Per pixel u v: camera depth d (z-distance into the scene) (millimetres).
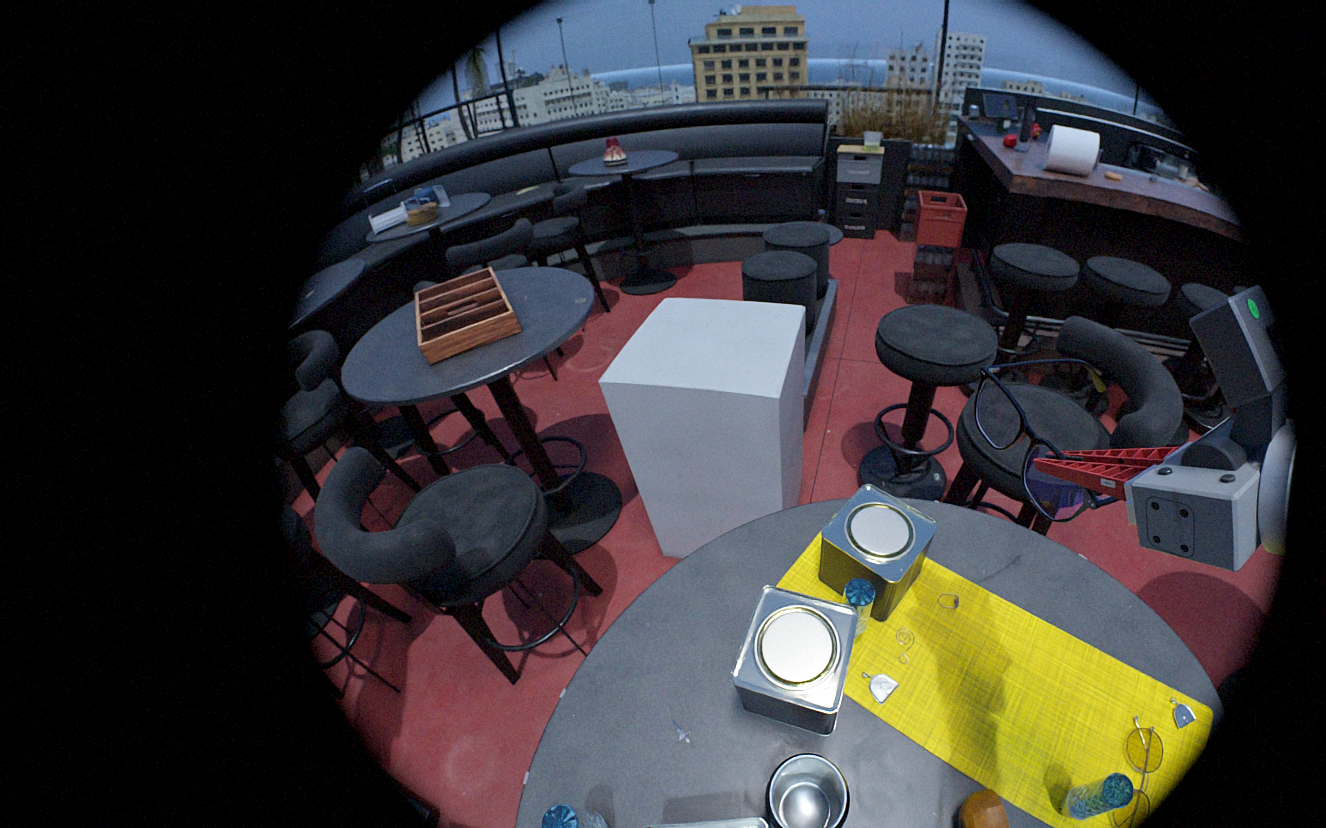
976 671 477
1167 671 458
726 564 586
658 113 3631
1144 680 453
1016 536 607
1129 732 415
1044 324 2669
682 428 1255
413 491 2044
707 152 3878
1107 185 1885
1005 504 1934
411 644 1491
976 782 400
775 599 447
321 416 1400
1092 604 528
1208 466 175
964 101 3700
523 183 3466
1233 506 149
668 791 402
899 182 4174
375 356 1155
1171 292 2332
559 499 1828
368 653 1448
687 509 1528
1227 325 151
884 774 410
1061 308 2578
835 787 387
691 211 3844
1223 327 153
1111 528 1820
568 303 1316
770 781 325
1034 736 424
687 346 1286
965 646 498
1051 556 581
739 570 579
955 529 618
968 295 3015
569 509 1891
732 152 3896
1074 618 517
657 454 1352
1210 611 1508
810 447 2217
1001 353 2361
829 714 373
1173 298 2351
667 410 1216
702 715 454
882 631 515
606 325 3166
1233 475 158
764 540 612
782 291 2236
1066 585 549
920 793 396
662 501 1520
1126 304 1842
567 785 401
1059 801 377
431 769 1188
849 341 2934
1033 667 476
